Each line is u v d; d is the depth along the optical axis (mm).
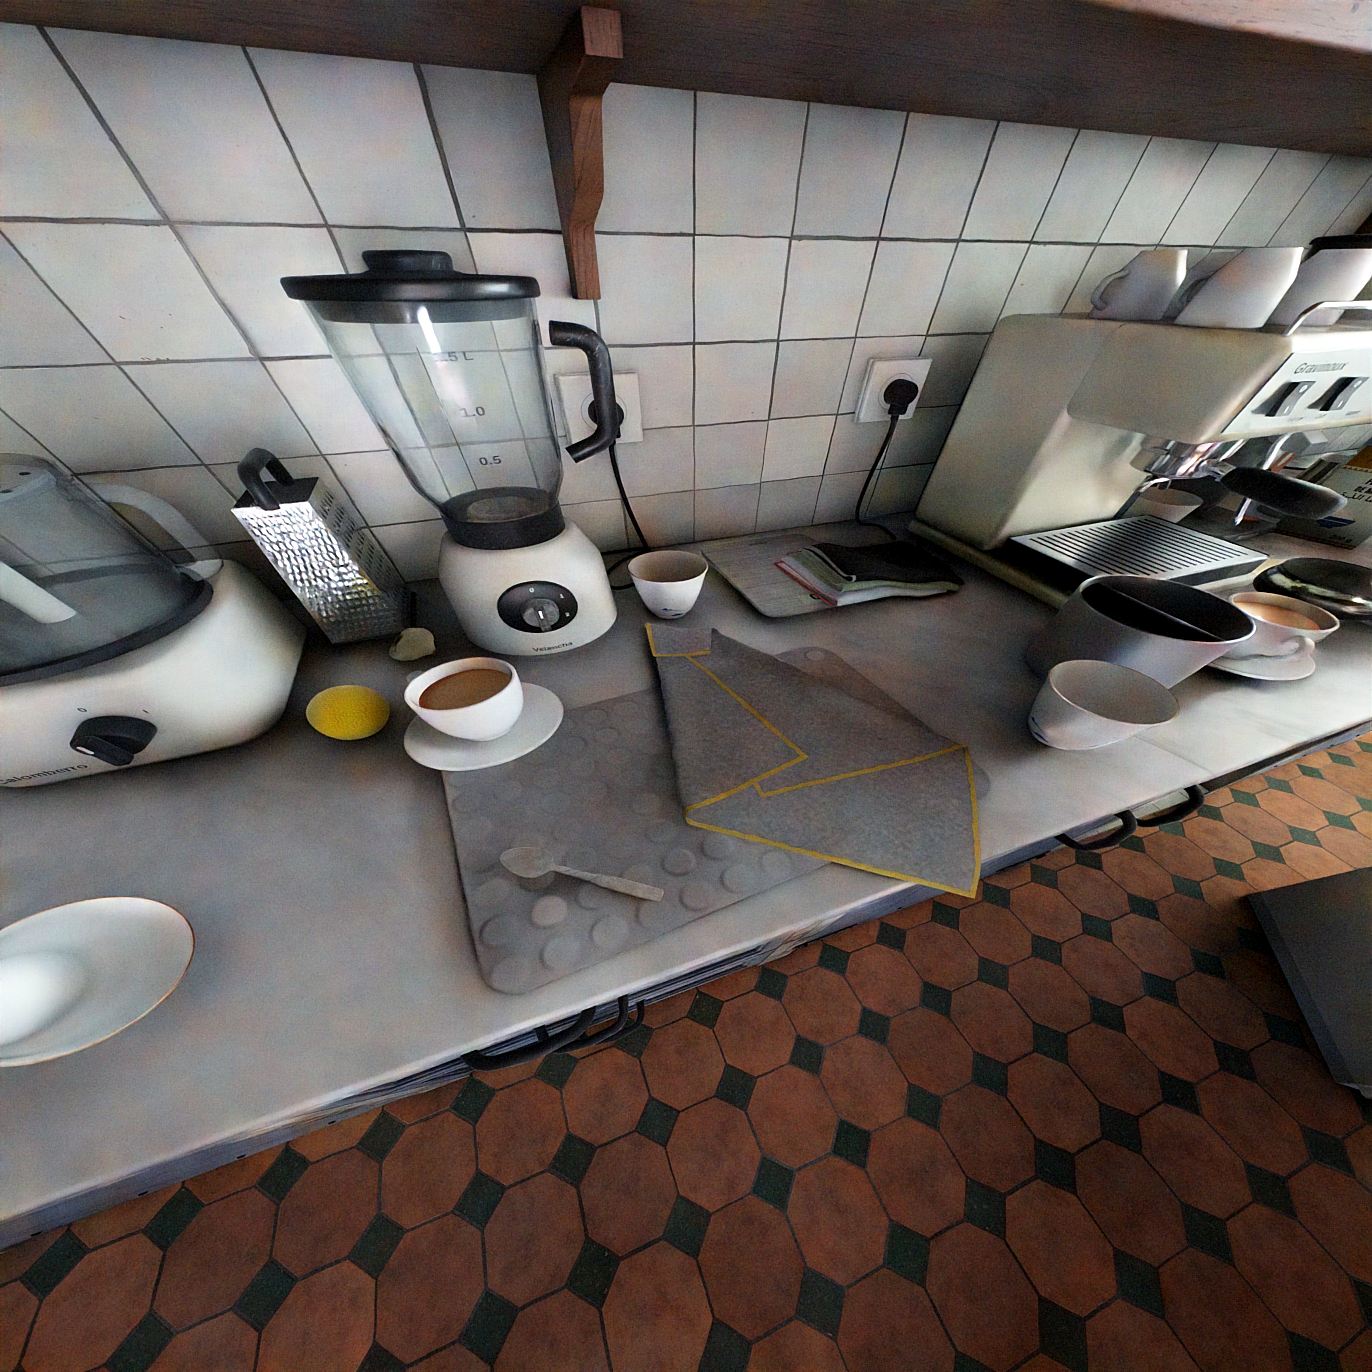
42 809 376
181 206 352
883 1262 703
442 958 295
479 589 444
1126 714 405
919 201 490
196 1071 253
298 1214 737
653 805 375
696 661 516
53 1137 234
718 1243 716
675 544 740
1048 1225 731
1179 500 727
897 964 1005
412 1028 268
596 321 485
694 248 464
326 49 313
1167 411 427
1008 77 354
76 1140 233
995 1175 771
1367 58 320
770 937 307
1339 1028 880
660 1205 745
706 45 305
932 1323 662
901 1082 859
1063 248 572
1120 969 999
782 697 467
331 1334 654
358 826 365
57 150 319
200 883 331
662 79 360
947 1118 823
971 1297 679
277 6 262
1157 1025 925
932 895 959
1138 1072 870
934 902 1103
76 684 327
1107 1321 664
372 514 565
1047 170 504
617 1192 755
